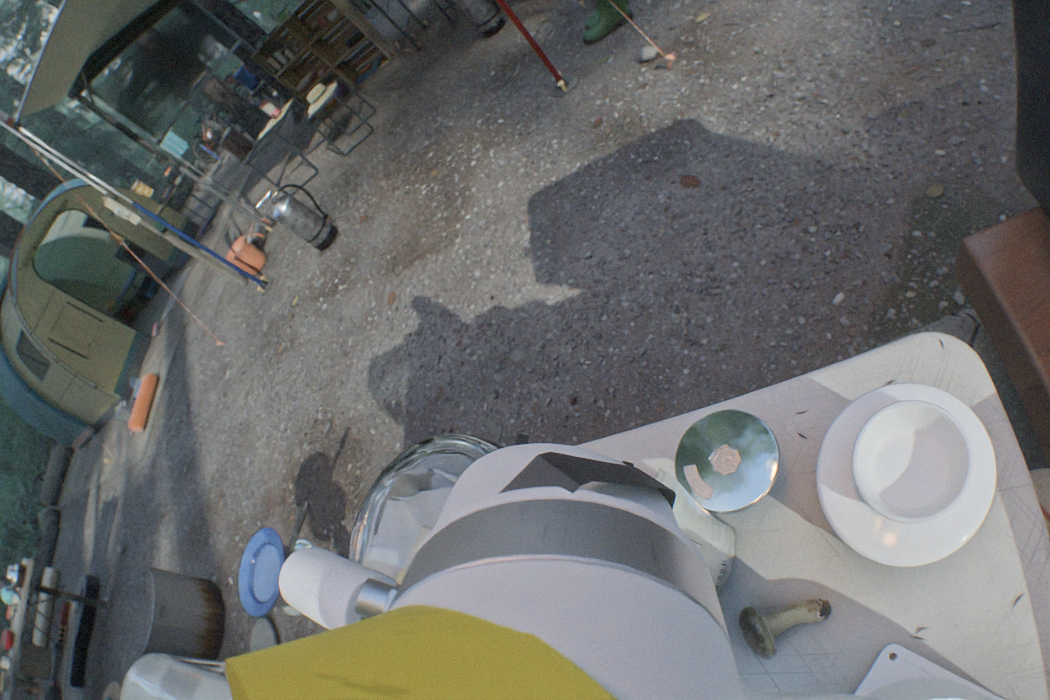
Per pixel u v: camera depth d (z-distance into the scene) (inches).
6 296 175.85
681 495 8.70
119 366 190.26
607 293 58.34
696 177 57.80
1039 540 7.24
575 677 2.16
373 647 2.37
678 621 2.77
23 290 157.98
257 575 49.91
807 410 12.63
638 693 2.13
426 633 2.52
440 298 77.86
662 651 2.46
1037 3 8.48
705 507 10.96
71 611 103.23
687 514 8.96
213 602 75.61
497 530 3.60
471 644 2.39
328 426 80.20
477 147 93.67
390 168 114.48
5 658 78.35
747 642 10.06
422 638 2.46
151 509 119.38
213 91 225.89
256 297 131.67
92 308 185.88
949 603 8.13
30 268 162.61
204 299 170.44
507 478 5.18
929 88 41.81
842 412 9.25
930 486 7.38
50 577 172.85
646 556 3.31
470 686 2.06
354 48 160.90
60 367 171.60
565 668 2.22
